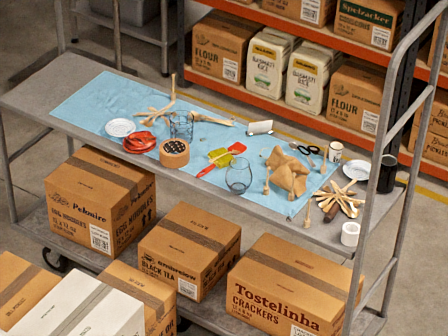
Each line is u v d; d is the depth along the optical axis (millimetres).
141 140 3075
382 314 3393
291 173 2920
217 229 3491
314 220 2867
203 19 4677
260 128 3166
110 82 3399
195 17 4995
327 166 3063
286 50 4456
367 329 3363
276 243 3373
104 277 3245
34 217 3761
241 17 4697
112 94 3342
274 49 4421
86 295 3006
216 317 3385
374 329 3363
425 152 4267
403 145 4360
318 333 3167
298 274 3255
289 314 3193
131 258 3600
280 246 3361
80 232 3591
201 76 4757
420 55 4061
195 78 4789
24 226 3720
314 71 4360
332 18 4266
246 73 4700
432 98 2741
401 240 3136
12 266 3251
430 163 4265
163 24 4725
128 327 2959
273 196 2945
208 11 5047
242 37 4553
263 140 3159
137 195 3551
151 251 3404
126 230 3577
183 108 3286
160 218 3773
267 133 3177
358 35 4100
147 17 4905
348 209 2892
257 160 3078
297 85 4466
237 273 3257
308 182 3000
